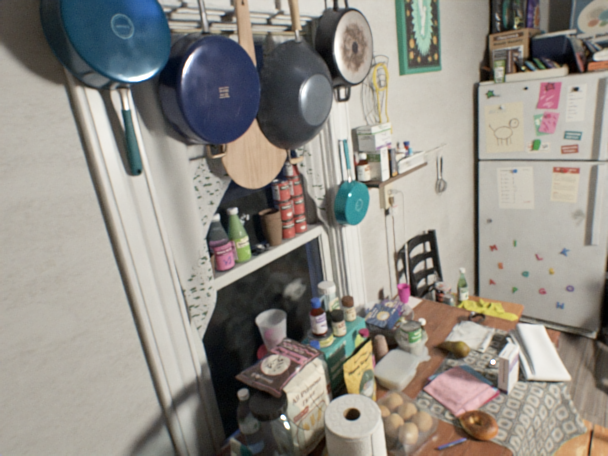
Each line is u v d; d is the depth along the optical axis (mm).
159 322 1064
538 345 1404
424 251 2328
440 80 2252
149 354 1060
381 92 1803
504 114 2517
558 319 2691
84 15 757
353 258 1745
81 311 929
